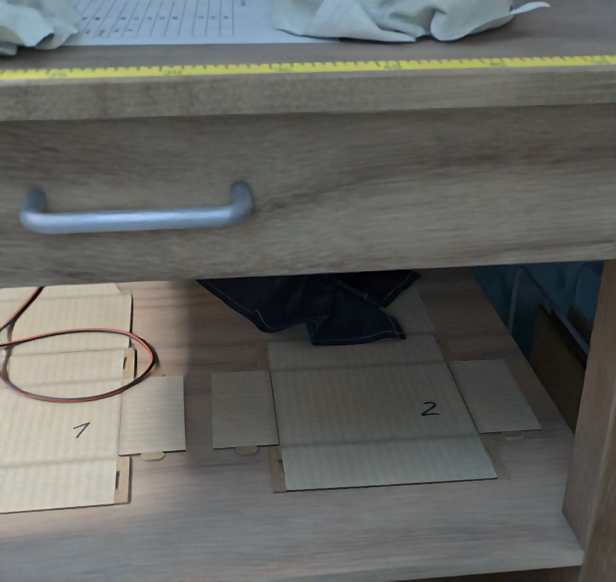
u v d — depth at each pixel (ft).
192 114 1.367
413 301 3.035
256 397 2.525
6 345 2.749
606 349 1.853
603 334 1.863
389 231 1.602
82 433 2.383
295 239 1.588
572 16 1.767
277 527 2.084
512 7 1.742
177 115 1.366
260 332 2.866
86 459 2.288
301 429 2.402
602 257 1.675
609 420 1.858
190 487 2.206
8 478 2.220
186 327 2.892
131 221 1.404
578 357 3.247
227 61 1.436
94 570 1.964
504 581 3.460
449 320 2.939
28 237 1.530
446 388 2.576
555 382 3.456
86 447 2.330
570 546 2.034
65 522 2.096
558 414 2.481
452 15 1.557
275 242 1.586
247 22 1.699
